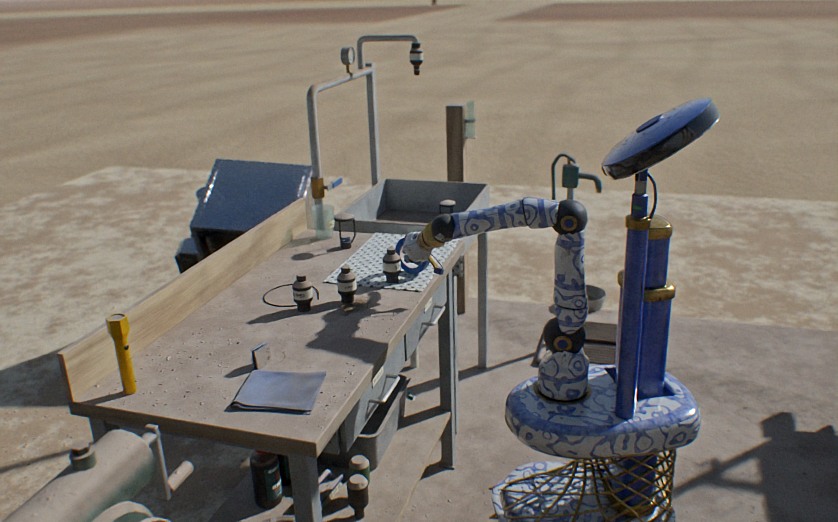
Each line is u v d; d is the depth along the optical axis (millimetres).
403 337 2148
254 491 2276
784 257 4775
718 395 3258
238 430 1543
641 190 1751
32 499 1128
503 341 3812
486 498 2670
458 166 3872
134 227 5820
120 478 1222
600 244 5116
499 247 5126
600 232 5350
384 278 2287
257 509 2277
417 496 2693
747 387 3310
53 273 4930
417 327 2276
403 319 2018
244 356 1847
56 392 3464
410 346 2220
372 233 2851
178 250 3781
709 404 3193
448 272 2415
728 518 2522
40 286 4720
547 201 1907
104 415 1649
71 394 1660
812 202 5861
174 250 5283
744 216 5586
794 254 4819
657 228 1899
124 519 1202
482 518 2571
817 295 4209
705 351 3637
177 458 2954
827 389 3267
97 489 1179
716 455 2855
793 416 3081
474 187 3314
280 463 2344
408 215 3383
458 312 4154
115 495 1205
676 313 4055
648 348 1997
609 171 1700
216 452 2986
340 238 2528
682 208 5820
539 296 4331
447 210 3388
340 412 1606
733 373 3430
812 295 4211
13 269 5025
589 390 2076
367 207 3236
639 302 1835
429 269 2345
